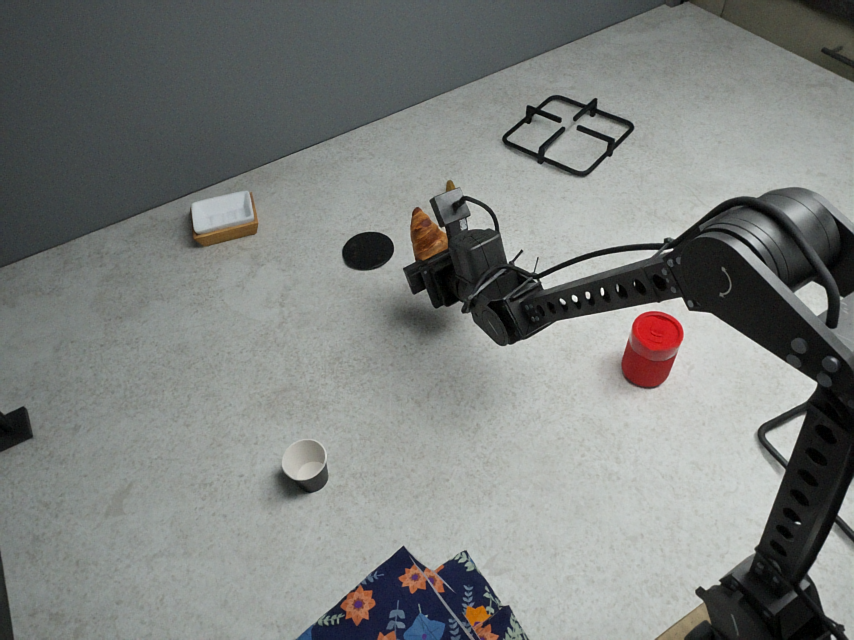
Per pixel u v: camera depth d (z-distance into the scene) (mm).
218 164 1347
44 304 1182
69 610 839
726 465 906
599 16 1638
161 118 1222
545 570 831
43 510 928
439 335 1081
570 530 861
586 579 821
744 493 879
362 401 1009
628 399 981
